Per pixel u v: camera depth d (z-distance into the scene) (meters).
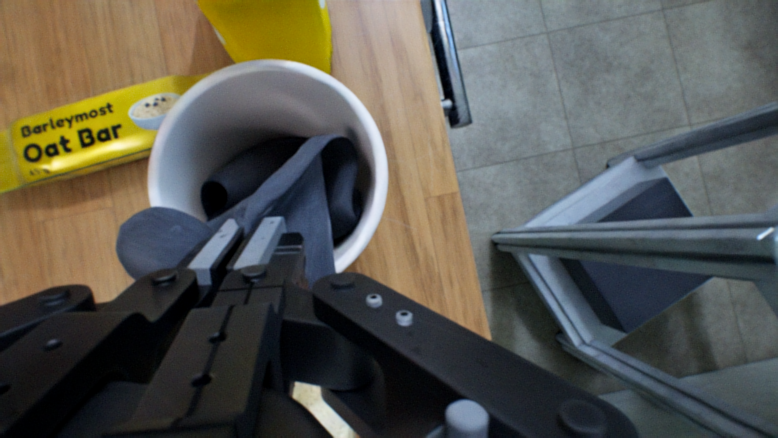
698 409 0.633
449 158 0.244
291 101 0.180
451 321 0.075
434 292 0.240
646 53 1.178
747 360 1.141
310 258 0.142
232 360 0.059
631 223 0.559
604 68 1.176
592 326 0.994
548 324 1.142
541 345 1.139
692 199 1.160
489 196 1.157
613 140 1.166
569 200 1.019
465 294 0.240
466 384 0.060
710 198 1.161
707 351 1.141
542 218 1.016
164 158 0.156
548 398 0.057
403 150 0.243
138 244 0.139
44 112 0.225
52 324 0.068
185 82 0.229
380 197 0.153
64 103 0.243
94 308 0.089
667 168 1.164
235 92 0.165
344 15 0.247
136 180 0.242
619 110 1.170
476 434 0.054
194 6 0.247
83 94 0.244
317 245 0.145
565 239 0.691
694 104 1.173
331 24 0.247
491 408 0.056
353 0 0.247
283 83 0.165
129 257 0.144
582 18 1.182
